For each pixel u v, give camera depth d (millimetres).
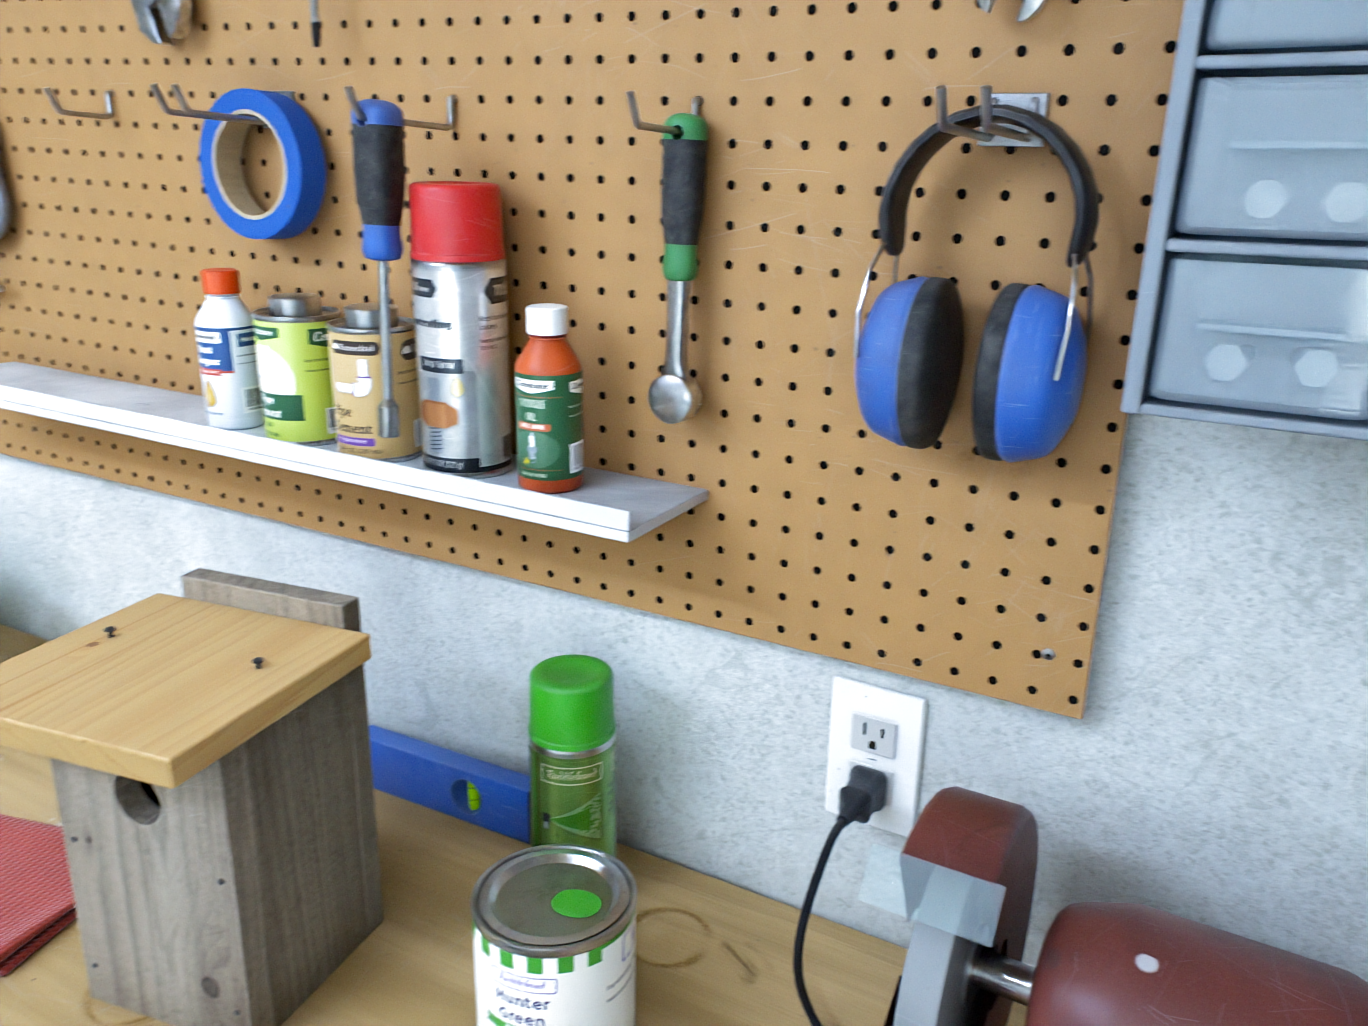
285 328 865
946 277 685
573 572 894
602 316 814
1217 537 671
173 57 953
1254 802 703
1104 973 583
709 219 752
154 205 1015
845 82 683
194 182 982
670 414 768
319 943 800
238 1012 743
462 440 811
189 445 913
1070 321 591
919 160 633
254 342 934
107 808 731
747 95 715
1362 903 689
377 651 1067
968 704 780
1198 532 675
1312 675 667
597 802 845
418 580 1014
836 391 740
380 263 789
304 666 720
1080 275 647
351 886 827
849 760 834
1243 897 723
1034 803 776
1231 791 708
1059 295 616
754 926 874
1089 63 616
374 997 799
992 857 604
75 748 638
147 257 1039
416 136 852
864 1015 790
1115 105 615
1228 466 657
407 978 817
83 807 740
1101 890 770
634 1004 740
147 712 662
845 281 717
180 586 1191
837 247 713
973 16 638
